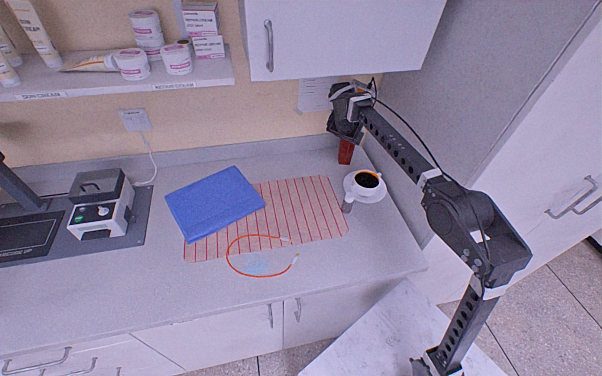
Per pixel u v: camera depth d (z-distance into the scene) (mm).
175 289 790
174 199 973
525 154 631
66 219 926
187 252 864
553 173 725
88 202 867
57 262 831
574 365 1481
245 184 1035
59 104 869
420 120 843
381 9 615
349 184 1073
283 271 831
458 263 1110
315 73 694
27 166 995
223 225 914
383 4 608
